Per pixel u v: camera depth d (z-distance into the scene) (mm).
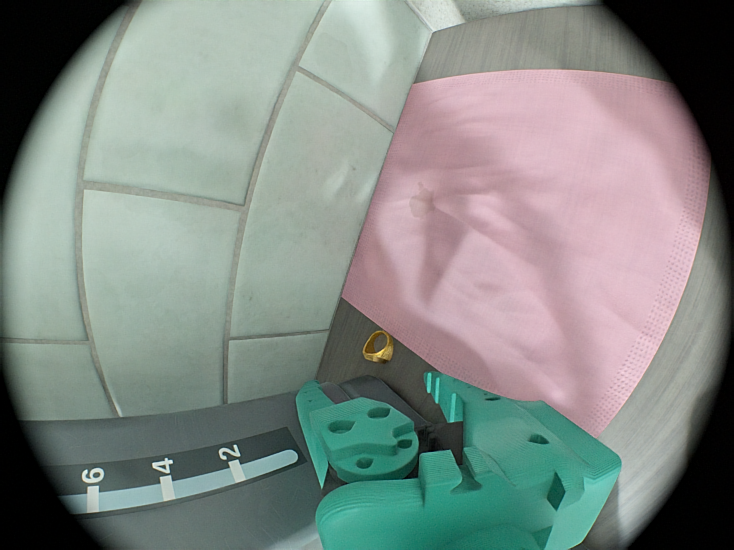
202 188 106
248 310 159
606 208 72
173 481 51
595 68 60
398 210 170
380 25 113
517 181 106
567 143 83
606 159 69
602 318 74
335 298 212
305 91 115
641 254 61
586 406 74
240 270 144
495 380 112
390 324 171
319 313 207
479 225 124
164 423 70
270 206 139
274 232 148
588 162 76
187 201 105
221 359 159
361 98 139
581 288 83
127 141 68
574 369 82
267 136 118
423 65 150
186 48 63
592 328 78
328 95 125
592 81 64
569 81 73
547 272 96
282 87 107
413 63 147
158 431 65
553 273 93
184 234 110
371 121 154
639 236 61
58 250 60
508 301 111
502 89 105
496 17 95
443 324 139
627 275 66
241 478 65
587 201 79
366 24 108
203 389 156
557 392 86
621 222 67
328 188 160
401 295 165
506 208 112
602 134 68
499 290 115
